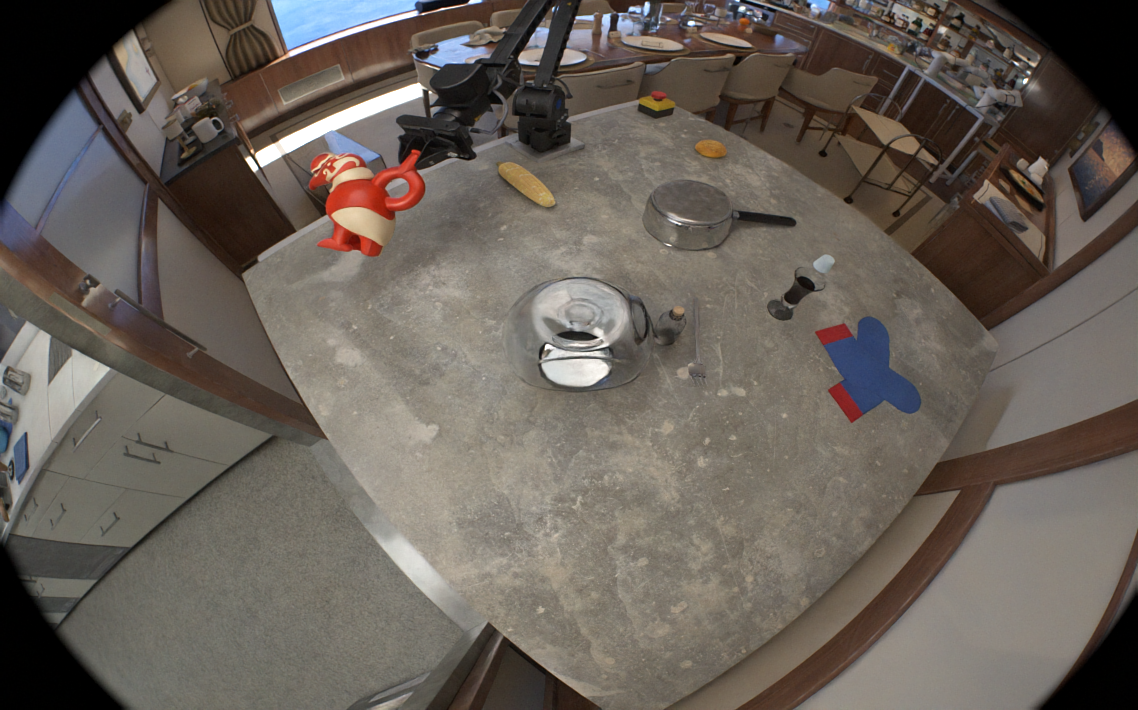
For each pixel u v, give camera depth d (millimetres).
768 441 630
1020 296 938
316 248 753
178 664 883
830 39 2288
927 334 732
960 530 458
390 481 582
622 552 556
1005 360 860
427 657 1136
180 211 992
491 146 899
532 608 517
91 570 834
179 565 1143
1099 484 242
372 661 1103
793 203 859
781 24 2475
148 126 891
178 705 724
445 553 544
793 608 518
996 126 1588
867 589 529
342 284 717
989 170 1179
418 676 1073
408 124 482
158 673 803
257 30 1451
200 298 909
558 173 853
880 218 2110
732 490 597
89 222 408
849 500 591
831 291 756
